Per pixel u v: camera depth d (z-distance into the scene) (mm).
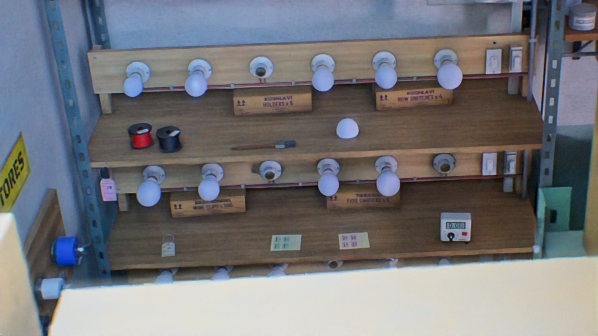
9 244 626
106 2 2700
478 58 2639
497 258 2964
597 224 1089
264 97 2650
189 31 2749
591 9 2524
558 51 2362
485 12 2747
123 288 661
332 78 2536
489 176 2819
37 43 2262
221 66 2629
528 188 3035
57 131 2390
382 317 626
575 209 3078
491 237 2692
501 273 662
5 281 619
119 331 622
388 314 629
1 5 2033
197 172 2787
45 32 2326
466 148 2491
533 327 613
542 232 1155
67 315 638
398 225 2756
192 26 2742
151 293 655
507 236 2694
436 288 650
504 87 2772
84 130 2636
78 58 2606
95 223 2710
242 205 2826
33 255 2115
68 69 2348
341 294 648
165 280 2837
